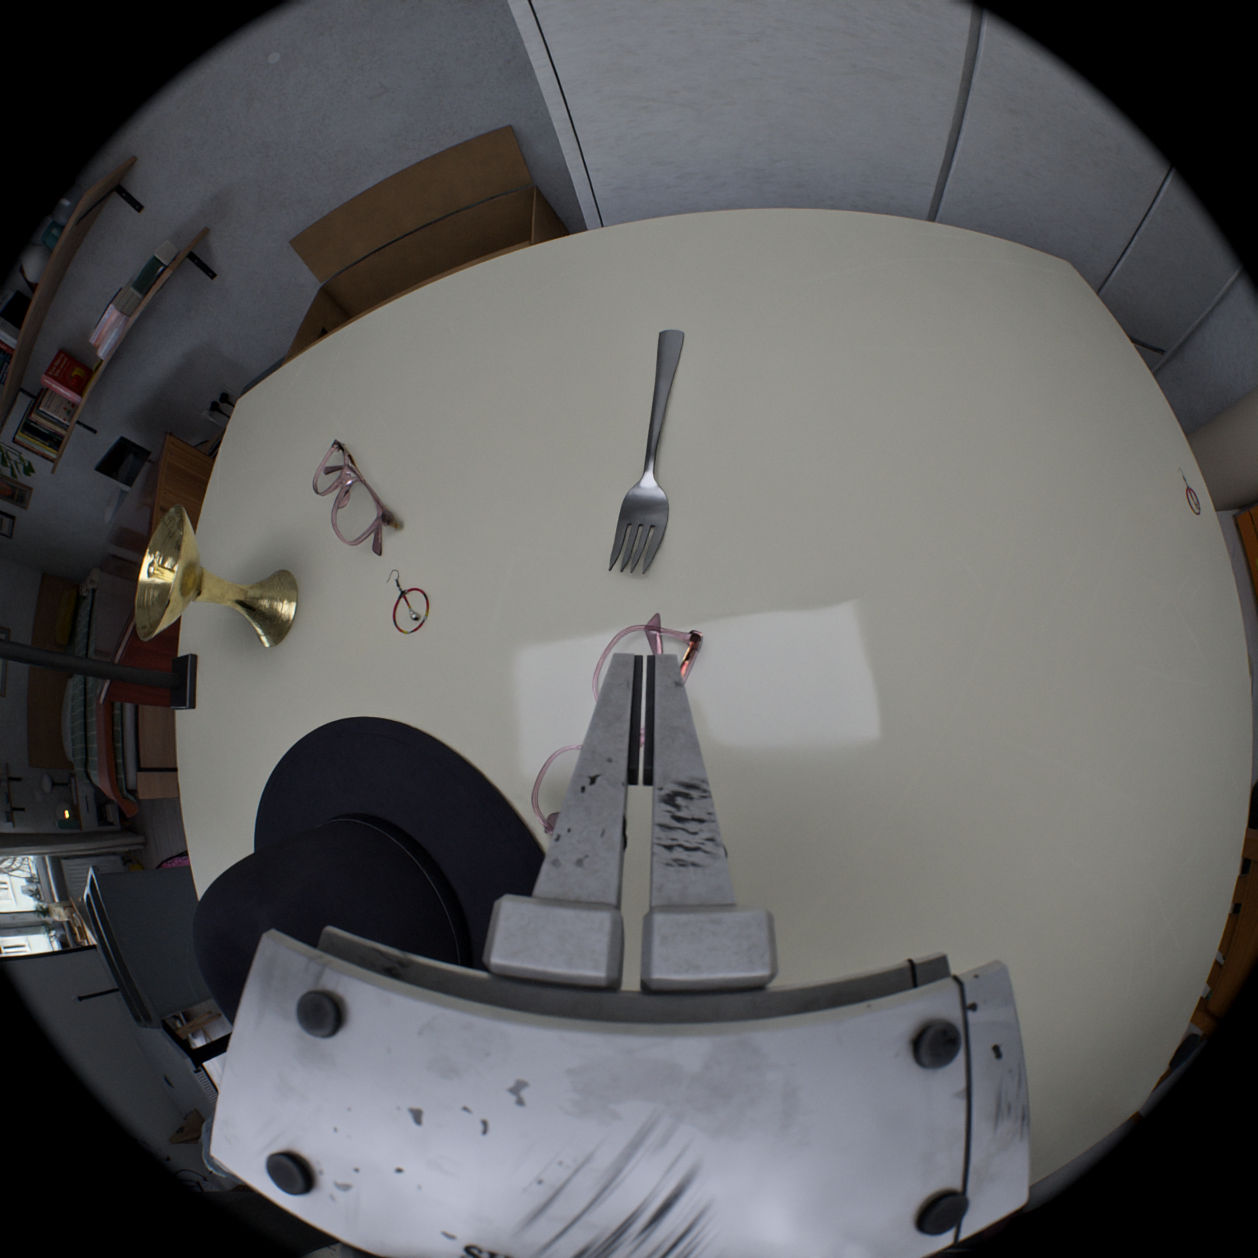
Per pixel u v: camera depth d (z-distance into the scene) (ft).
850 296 0.848
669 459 0.835
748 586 0.760
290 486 1.069
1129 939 0.380
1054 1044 0.362
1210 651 0.454
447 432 0.962
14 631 2.743
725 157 0.958
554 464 0.881
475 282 1.102
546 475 0.879
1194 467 0.525
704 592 0.772
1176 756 0.456
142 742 3.538
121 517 1.836
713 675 0.742
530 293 1.031
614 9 0.333
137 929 1.500
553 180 2.176
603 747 0.257
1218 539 0.471
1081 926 0.456
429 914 0.633
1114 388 0.645
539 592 0.829
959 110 0.467
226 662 0.998
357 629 0.901
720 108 0.739
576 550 0.832
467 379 0.991
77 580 4.808
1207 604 0.476
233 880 0.457
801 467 0.783
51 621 3.946
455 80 1.103
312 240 1.991
